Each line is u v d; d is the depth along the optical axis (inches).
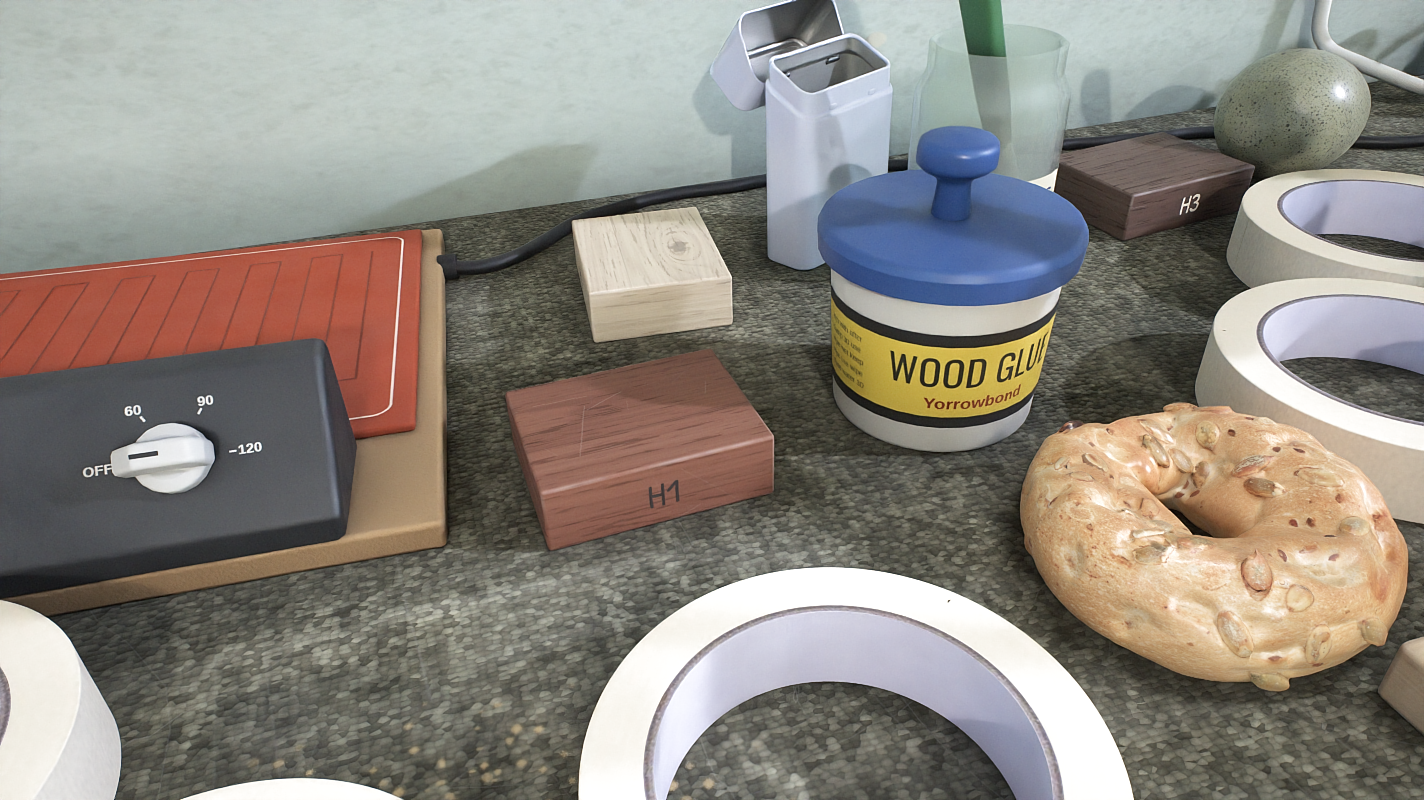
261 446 10.48
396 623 10.14
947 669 8.65
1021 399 12.06
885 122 16.45
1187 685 9.23
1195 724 8.88
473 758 8.77
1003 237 11.16
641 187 19.83
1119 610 9.14
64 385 10.31
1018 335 11.27
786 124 15.33
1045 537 9.72
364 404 12.59
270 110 17.07
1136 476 10.50
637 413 11.66
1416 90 21.42
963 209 11.51
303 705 9.32
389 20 16.87
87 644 10.06
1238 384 11.91
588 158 19.18
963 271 10.52
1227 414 10.93
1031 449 12.28
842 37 16.24
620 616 10.12
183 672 9.71
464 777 8.61
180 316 14.68
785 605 8.89
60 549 10.04
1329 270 14.31
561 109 18.52
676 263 14.98
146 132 16.71
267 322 14.46
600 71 18.37
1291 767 8.51
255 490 10.40
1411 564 10.48
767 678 9.16
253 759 8.85
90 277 15.83
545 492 10.49
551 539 10.85
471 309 15.75
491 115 18.20
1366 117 18.09
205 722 9.20
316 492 10.49
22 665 8.61
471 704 9.26
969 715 8.68
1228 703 9.06
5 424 10.15
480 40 17.46
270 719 9.20
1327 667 8.93
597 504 10.82
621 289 14.34
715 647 8.50
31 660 8.65
